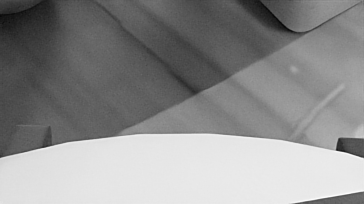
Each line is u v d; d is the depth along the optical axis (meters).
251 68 0.231
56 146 0.061
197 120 0.222
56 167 0.056
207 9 0.246
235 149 0.058
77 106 0.227
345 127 0.218
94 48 0.239
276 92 0.226
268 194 0.051
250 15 0.244
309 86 0.226
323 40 0.236
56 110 0.226
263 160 0.056
